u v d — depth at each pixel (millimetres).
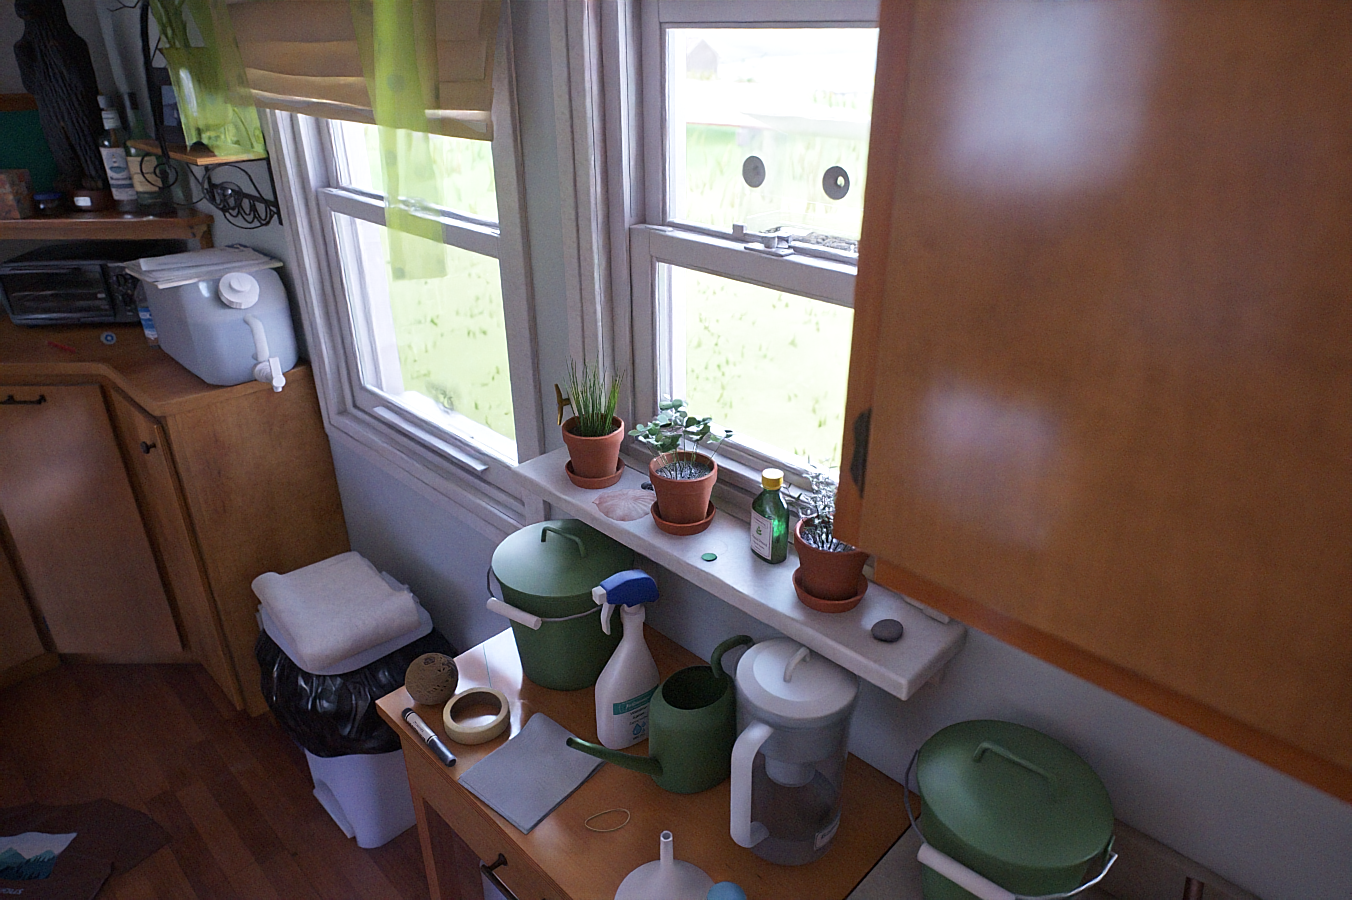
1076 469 503
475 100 1234
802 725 941
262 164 2009
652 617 1464
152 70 1954
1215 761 848
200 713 2493
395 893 1974
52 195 2325
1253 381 425
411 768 1328
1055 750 917
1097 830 828
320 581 1983
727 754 1152
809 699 949
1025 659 965
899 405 576
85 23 2484
